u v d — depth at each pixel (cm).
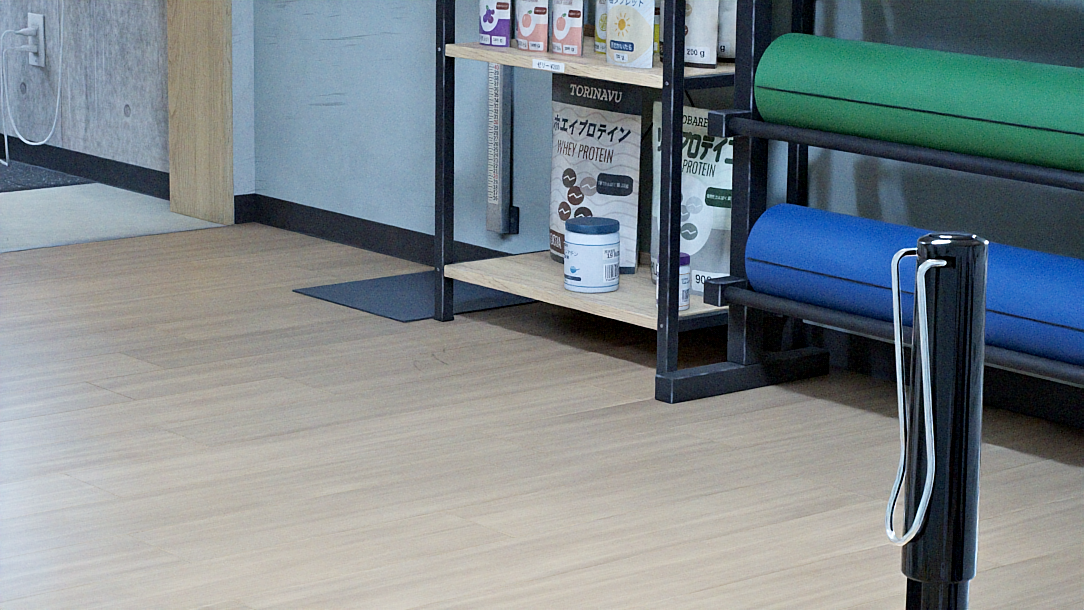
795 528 346.9
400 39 519.2
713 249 439.9
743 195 415.9
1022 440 392.8
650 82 420.3
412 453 381.4
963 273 49.1
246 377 426.0
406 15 516.8
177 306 479.2
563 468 374.5
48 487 361.5
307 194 549.7
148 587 319.1
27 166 635.8
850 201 431.8
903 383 50.4
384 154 527.6
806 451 385.2
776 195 444.7
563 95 469.9
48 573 324.0
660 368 426.2
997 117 367.5
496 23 455.4
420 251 521.9
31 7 628.2
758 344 421.6
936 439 49.7
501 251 502.7
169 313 473.2
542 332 461.7
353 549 335.4
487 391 418.8
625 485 366.2
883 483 368.8
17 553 331.8
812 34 433.9
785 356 427.3
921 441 49.9
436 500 357.7
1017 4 400.4
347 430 393.8
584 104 465.0
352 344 450.5
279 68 552.1
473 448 384.6
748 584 323.3
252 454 379.8
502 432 393.8
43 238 543.5
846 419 404.0
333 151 540.8
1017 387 409.0
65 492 359.2
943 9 411.8
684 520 349.9
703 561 332.3
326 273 511.0
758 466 376.8
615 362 439.7
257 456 378.7
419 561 330.8
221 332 458.5
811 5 432.4
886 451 385.7
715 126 410.8
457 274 464.3
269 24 553.1
